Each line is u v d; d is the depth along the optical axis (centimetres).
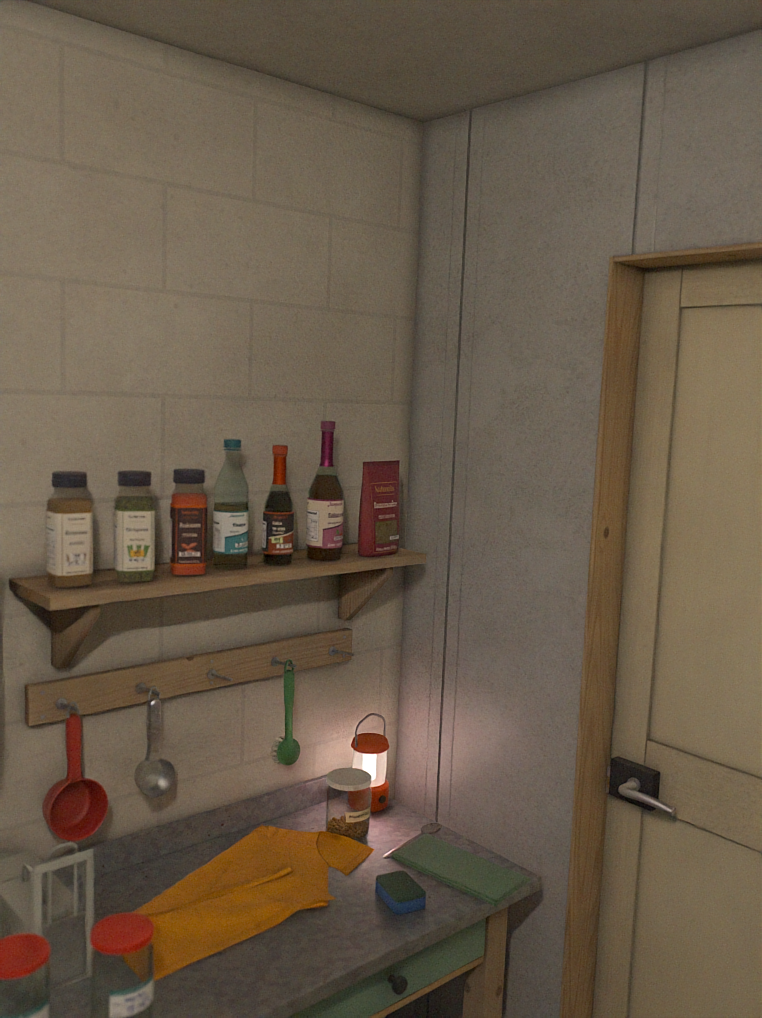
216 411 190.9
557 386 193.1
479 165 206.0
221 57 180.4
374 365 217.2
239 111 186.3
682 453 185.4
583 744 193.3
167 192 178.2
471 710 216.5
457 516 216.6
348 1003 164.9
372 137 209.0
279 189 194.6
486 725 213.2
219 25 164.5
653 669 192.6
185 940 163.2
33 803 175.0
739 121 161.1
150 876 184.4
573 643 193.5
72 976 151.6
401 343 221.9
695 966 189.4
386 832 206.5
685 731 188.2
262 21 162.0
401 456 226.2
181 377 184.7
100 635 179.8
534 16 155.4
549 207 192.3
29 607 170.0
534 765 203.1
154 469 183.2
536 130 193.8
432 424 221.2
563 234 190.0
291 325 200.6
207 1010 145.6
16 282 161.8
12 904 154.0
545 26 159.4
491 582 209.8
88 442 173.7
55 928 148.6
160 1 155.3
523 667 204.0
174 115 177.3
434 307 218.7
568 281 189.7
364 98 202.0
